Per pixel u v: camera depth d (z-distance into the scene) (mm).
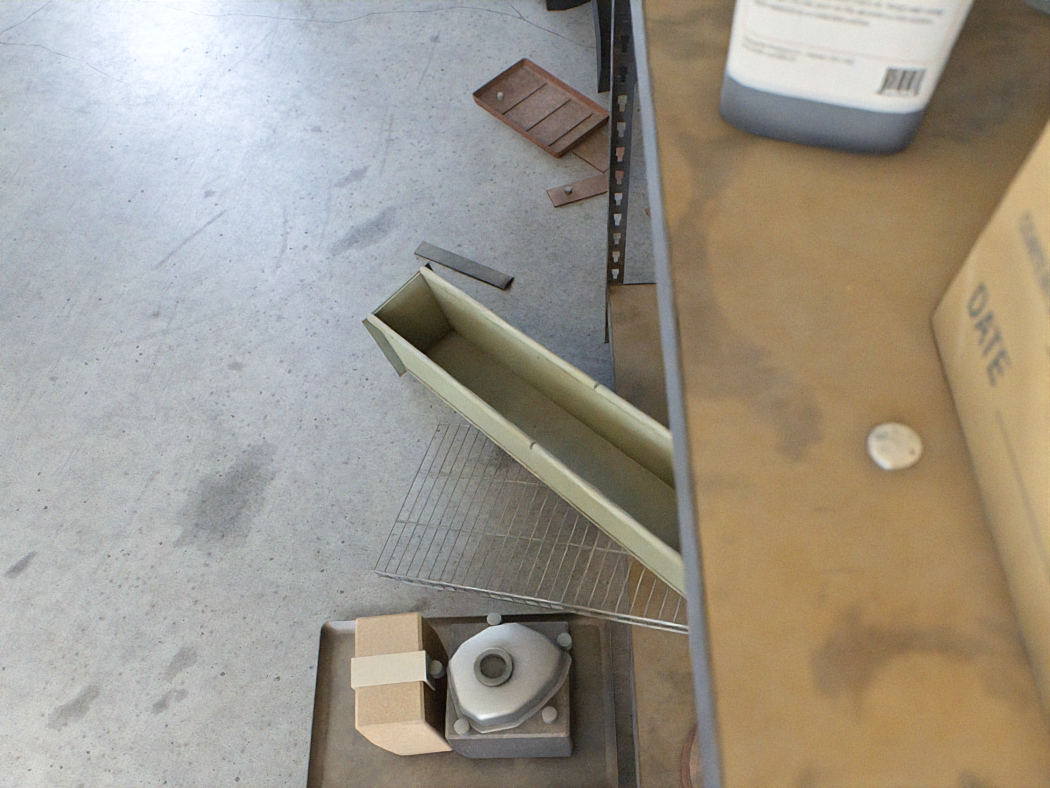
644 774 1035
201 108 1685
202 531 1316
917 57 500
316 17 1786
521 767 1158
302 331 1463
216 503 1334
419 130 1648
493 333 1235
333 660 1225
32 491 1350
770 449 486
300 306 1485
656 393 1252
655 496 1117
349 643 1234
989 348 446
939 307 501
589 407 1134
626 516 945
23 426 1399
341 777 1159
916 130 558
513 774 1155
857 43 500
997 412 443
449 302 1300
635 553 1070
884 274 534
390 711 960
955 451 483
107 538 1315
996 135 579
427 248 1524
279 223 1561
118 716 1203
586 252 1519
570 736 1005
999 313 433
